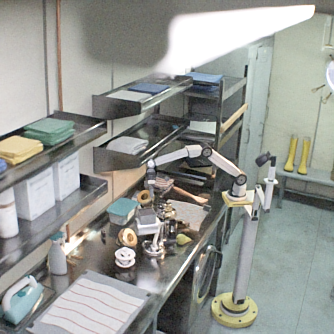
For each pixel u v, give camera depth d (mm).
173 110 3461
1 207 1542
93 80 2283
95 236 2475
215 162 2613
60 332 1749
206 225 2643
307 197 4951
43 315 1836
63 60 2001
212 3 371
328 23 3859
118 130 2663
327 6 2042
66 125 1778
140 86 2639
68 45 2012
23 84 1776
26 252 1528
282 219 4560
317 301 3331
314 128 4644
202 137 3093
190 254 2352
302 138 4740
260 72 3859
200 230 2587
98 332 1764
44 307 1896
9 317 1751
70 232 2364
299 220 4549
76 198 1931
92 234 2492
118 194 2836
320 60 4366
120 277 2139
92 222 2529
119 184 2821
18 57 1711
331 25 4192
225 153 3829
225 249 4006
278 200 4764
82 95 2215
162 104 3228
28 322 1797
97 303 1936
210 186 3122
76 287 2030
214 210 2822
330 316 3163
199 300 2877
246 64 3426
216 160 2609
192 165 3545
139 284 2096
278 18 718
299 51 4425
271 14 651
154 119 3063
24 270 2023
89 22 326
